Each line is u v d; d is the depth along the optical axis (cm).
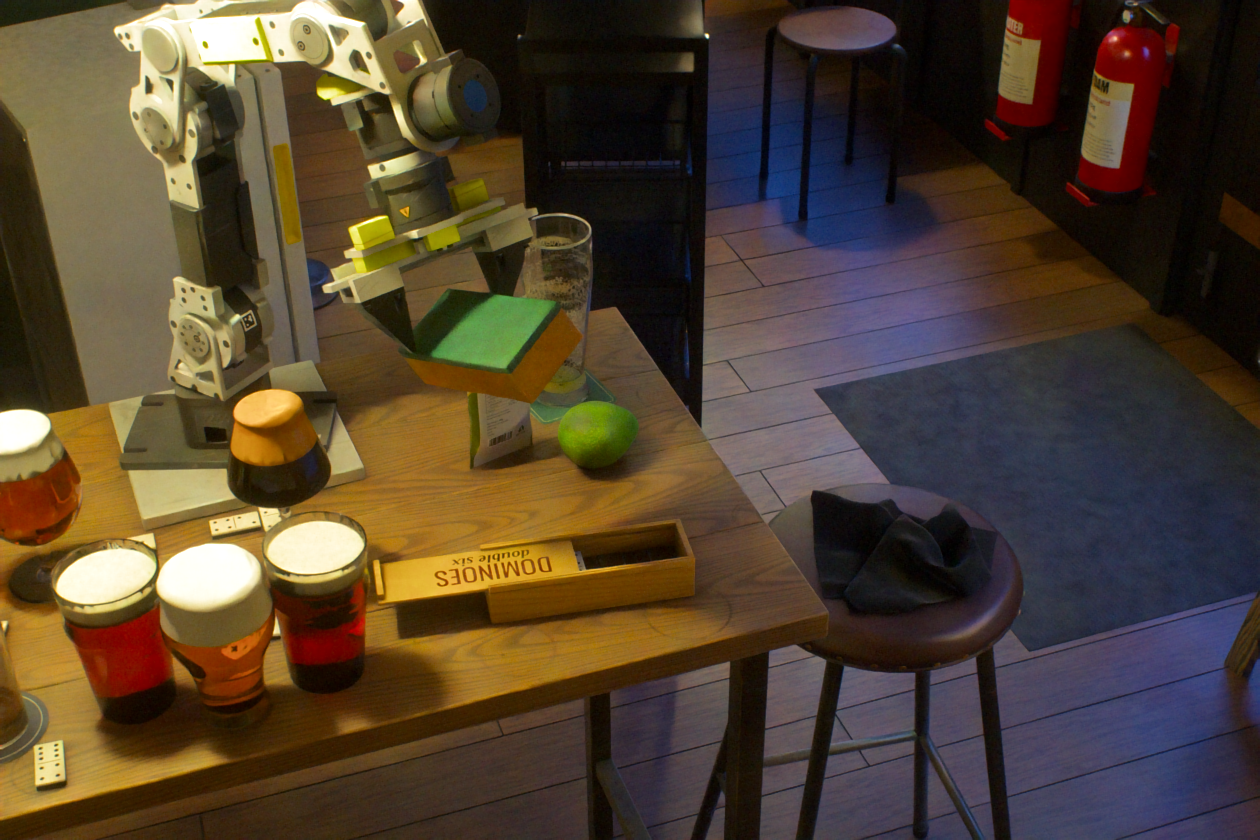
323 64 139.3
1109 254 409.0
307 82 507.6
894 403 363.2
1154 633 303.3
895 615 194.1
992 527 207.5
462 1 462.8
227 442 175.4
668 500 172.3
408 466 177.6
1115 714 286.7
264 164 307.6
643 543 162.6
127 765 142.9
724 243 423.1
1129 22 361.4
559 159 318.7
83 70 300.8
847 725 285.2
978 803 270.7
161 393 186.4
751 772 173.2
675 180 292.2
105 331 307.2
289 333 328.7
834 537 204.9
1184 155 371.0
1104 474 341.4
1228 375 371.7
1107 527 327.4
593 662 152.7
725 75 508.6
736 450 350.6
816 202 440.7
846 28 419.6
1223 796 271.4
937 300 399.3
